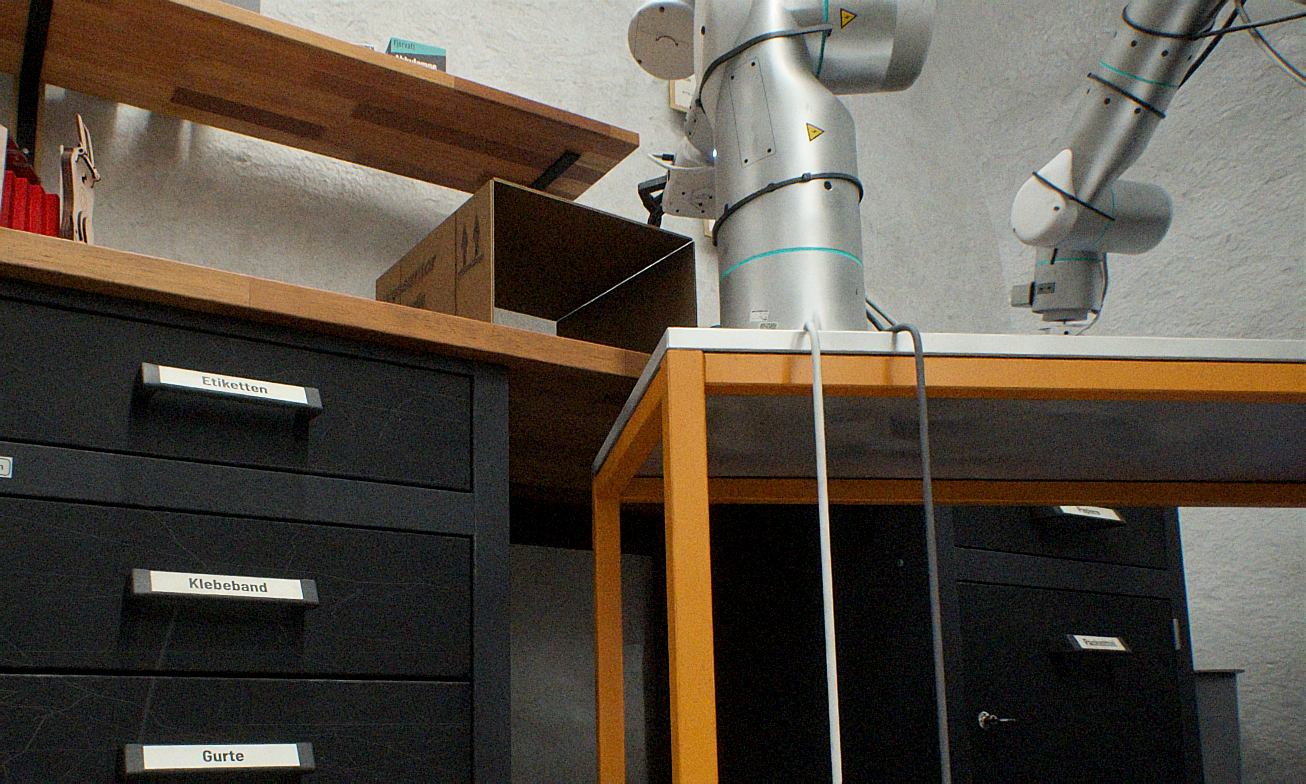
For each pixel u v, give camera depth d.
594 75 2.011
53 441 0.866
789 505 1.583
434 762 0.989
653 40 1.260
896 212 2.376
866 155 2.357
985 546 1.400
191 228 1.595
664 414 0.744
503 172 1.736
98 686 0.858
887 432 0.944
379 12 1.804
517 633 1.778
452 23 1.872
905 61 0.954
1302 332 1.940
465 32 1.882
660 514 1.817
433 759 0.988
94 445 0.881
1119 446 0.997
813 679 1.518
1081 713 1.450
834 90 0.990
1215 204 2.081
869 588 1.438
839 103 0.927
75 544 0.864
